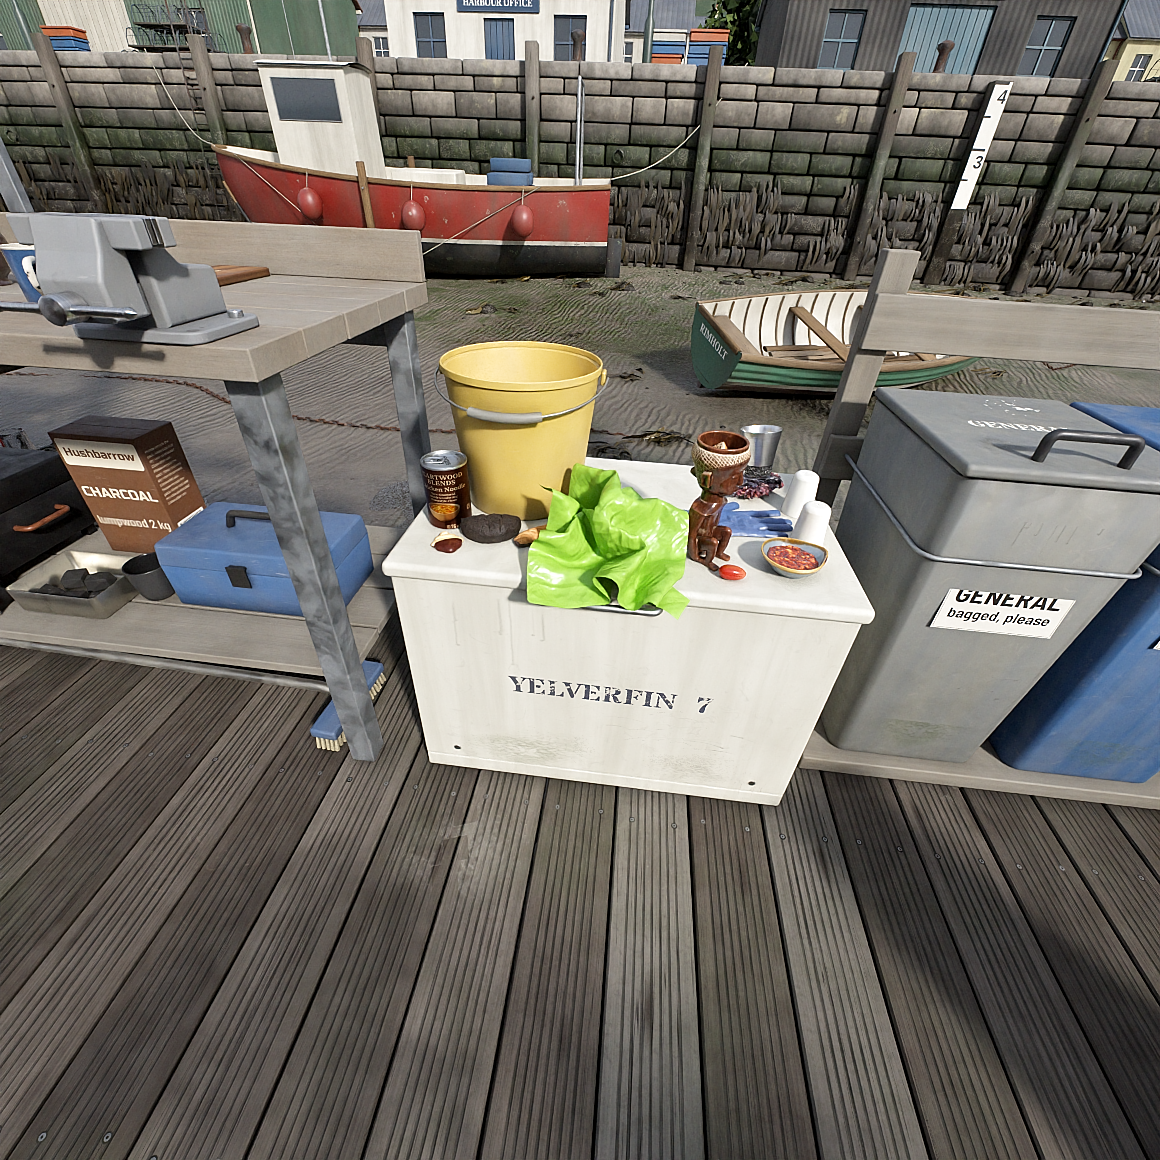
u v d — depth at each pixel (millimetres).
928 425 877
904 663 993
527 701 995
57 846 974
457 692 1003
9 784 1069
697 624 842
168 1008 790
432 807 1067
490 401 809
